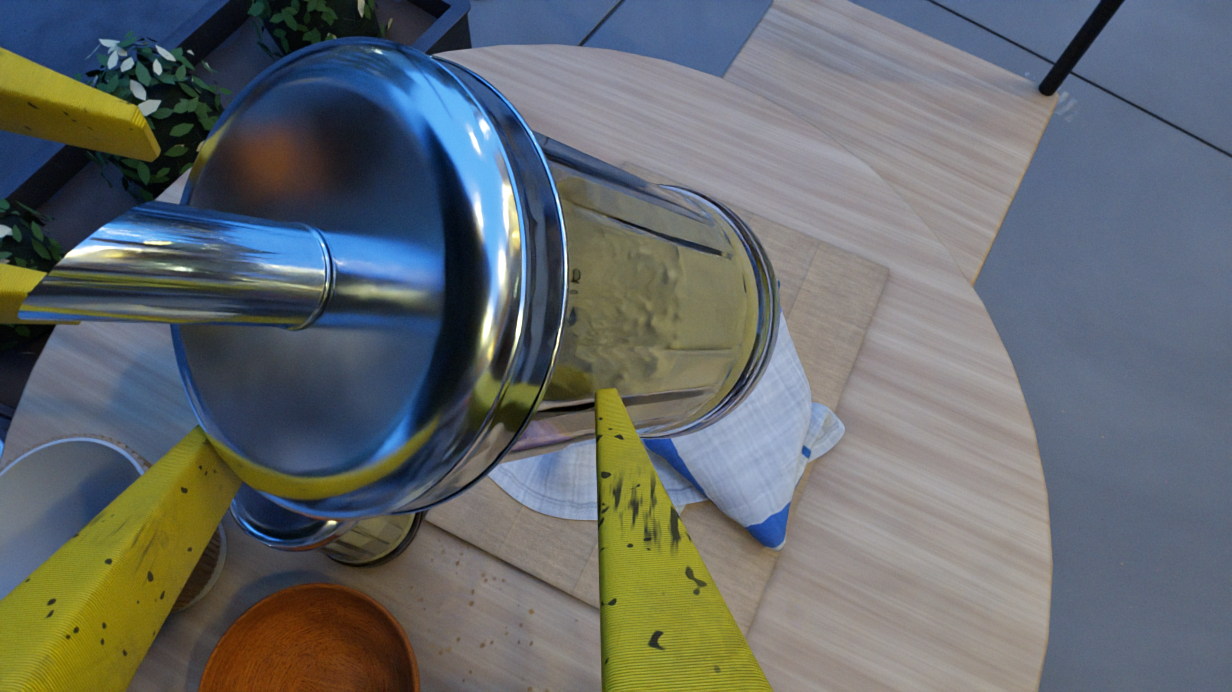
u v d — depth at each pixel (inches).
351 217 4.22
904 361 21.00
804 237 22.19
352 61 4.28
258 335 4.58
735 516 18.67
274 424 4.51
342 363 4.24
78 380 21.00
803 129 23.75
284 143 4.50
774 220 22.61
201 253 3.62
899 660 18.27
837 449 20.14
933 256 22.14
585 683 18.16
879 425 20.36
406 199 4.03
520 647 18.46
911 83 37.88
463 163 3.92
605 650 3.38
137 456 15.79
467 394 3.94
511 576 19.06
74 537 4.30
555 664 18.32
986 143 36.59
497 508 19.48
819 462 20.02
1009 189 35.66
